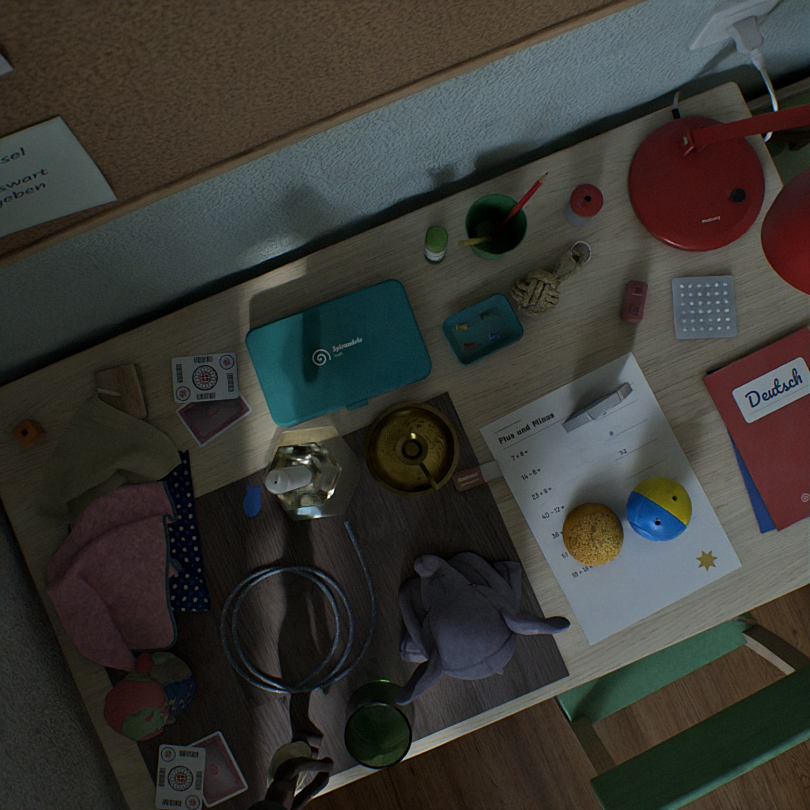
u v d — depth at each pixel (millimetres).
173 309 1224
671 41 978
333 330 1117
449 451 1145
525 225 1080
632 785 1164
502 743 1818
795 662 1259
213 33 559
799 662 1254
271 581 1140
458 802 1813
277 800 925
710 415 1149
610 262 1158
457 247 1160
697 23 953
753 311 1155
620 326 1154
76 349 1214
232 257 1101
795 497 1136
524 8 711
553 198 1163
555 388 1151
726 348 1153
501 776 1815
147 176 730
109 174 696
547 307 1114
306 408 1112
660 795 1118
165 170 734
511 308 1138
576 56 905
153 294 1114
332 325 1117
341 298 1119
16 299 922
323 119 764
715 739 1171
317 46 633
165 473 1134
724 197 1140
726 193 1140
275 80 658
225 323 1156
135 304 1123
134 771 1130
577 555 1116
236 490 1145
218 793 1126
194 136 694
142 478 1142
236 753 1129
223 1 529
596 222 1161
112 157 670
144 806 1128
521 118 1033
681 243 1142
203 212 905
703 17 942
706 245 1141
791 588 1138
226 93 646
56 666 1144
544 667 1133
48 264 864
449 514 1143
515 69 872
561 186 1163
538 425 1148
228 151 750
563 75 946
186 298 1196
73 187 685
